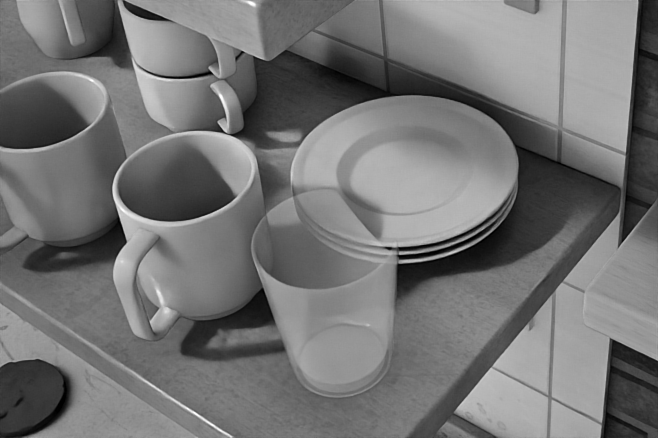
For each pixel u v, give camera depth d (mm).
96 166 675
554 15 699
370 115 766
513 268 686
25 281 684
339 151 737
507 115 774
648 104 701
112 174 691
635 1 656
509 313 657
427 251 667
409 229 675
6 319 1200
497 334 645
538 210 728
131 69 866
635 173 739
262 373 623
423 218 683
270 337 644
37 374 1124
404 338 643
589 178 753
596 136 734
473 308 661
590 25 686
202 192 684
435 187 716
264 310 661
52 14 845
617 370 869
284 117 812
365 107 770
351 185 718
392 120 762
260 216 636
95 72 863
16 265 695
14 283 682
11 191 669
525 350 912
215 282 625
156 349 639
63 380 1120
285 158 775
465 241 683
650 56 682
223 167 669
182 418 613
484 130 750
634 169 738
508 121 777
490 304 663
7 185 667
